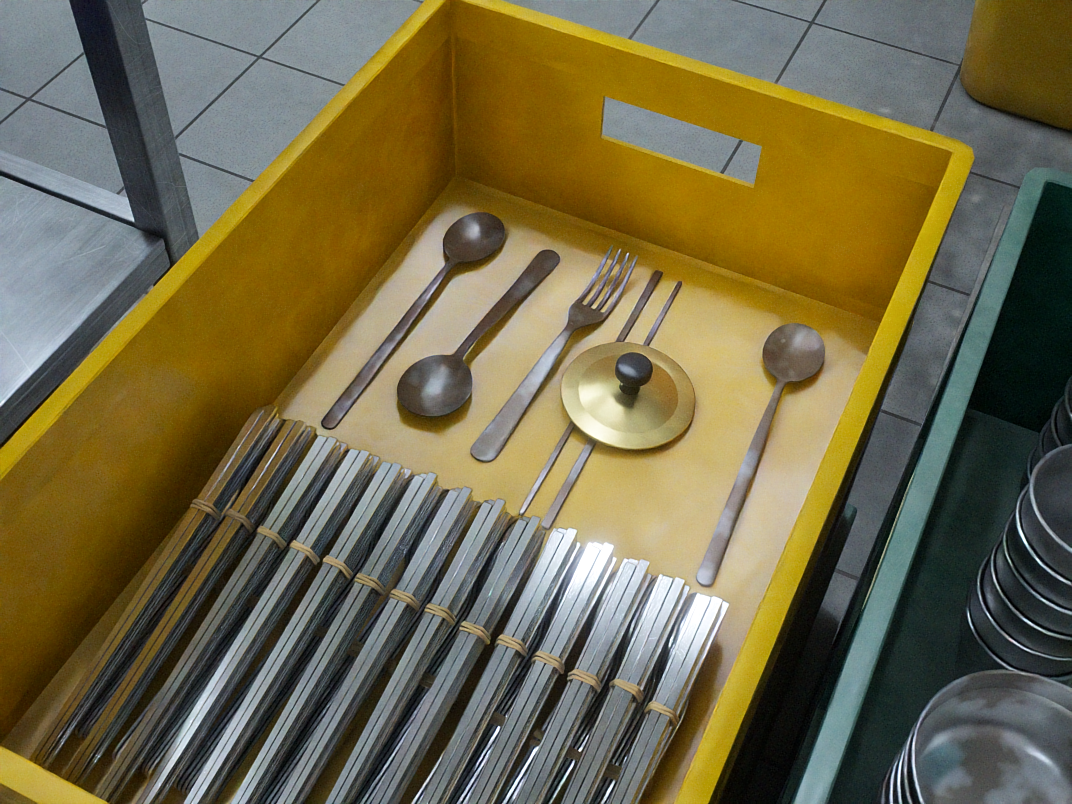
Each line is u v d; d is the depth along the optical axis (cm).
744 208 85.7
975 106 159.8
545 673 65.9
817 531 58.4
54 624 67.8
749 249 88.1
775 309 88.5
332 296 84.3
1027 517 63.3
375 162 83.0
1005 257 69.9
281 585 69.1
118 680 68.7
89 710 67.6
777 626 55.3
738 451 80.7
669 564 75.4
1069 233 75.9
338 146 77.6
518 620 67.4
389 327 86.6
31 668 67.3
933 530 83.3
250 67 161.3
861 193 80.6
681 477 79.4
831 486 60.0
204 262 68.5
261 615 68.3
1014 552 64.9
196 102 156.8
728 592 74.3
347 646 67.9
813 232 84.6
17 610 64.2
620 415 80.7
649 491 78.6
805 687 109.5
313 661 66.9
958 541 82.8
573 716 64.7
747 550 76.1
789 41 167.4
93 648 71.1
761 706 91.1
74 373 63.2
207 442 75.9
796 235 85.4
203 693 66.4
